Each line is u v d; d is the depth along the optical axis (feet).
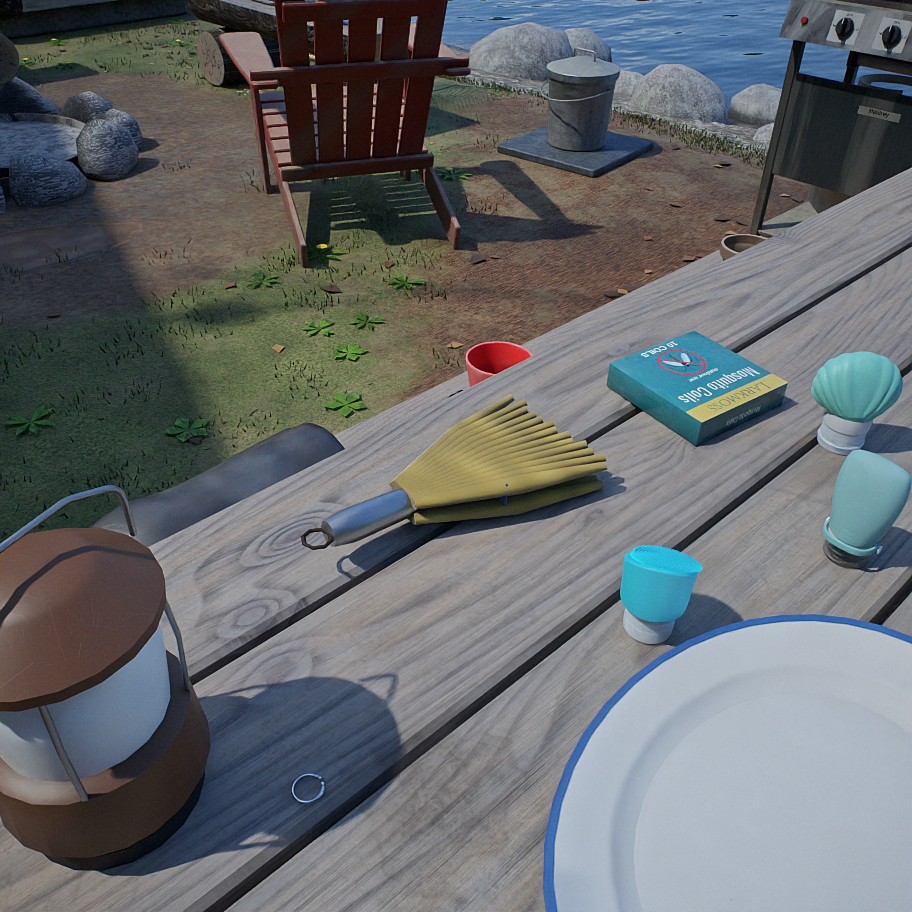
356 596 2.136
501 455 2.387
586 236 9.963
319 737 1.813
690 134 13.968
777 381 2.782
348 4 8.022
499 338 8.041
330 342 7.947
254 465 3.882
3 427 6.820
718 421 2.647
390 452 2.610
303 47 8.347
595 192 11.098
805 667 1.910
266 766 1.758
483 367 4.598
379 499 2.219
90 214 10.326
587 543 2.299
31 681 1.255
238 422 6.910
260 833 1.644
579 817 1.600
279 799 1.700
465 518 2.292
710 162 12.082
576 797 1.629
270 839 1.634
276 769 1.752
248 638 2.040
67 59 16.424
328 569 2.210
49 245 9.586
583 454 2.444
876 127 7.932
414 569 2.214
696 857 1.596
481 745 1.801
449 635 2.039
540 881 1.575
